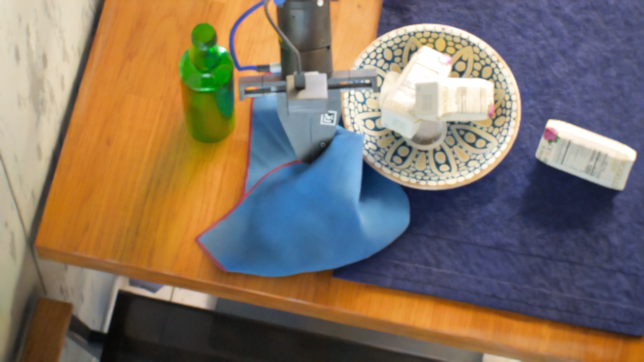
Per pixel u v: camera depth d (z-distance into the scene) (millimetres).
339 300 2071
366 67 2159
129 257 2087
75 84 2199
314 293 2074
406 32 2174
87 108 2163
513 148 2148
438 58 2139
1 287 2018
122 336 2349
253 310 2819
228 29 2210
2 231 1968
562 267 2088
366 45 2204
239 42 2203
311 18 2011
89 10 2194
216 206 2115
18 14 1844
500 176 2133
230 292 2091
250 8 2005
